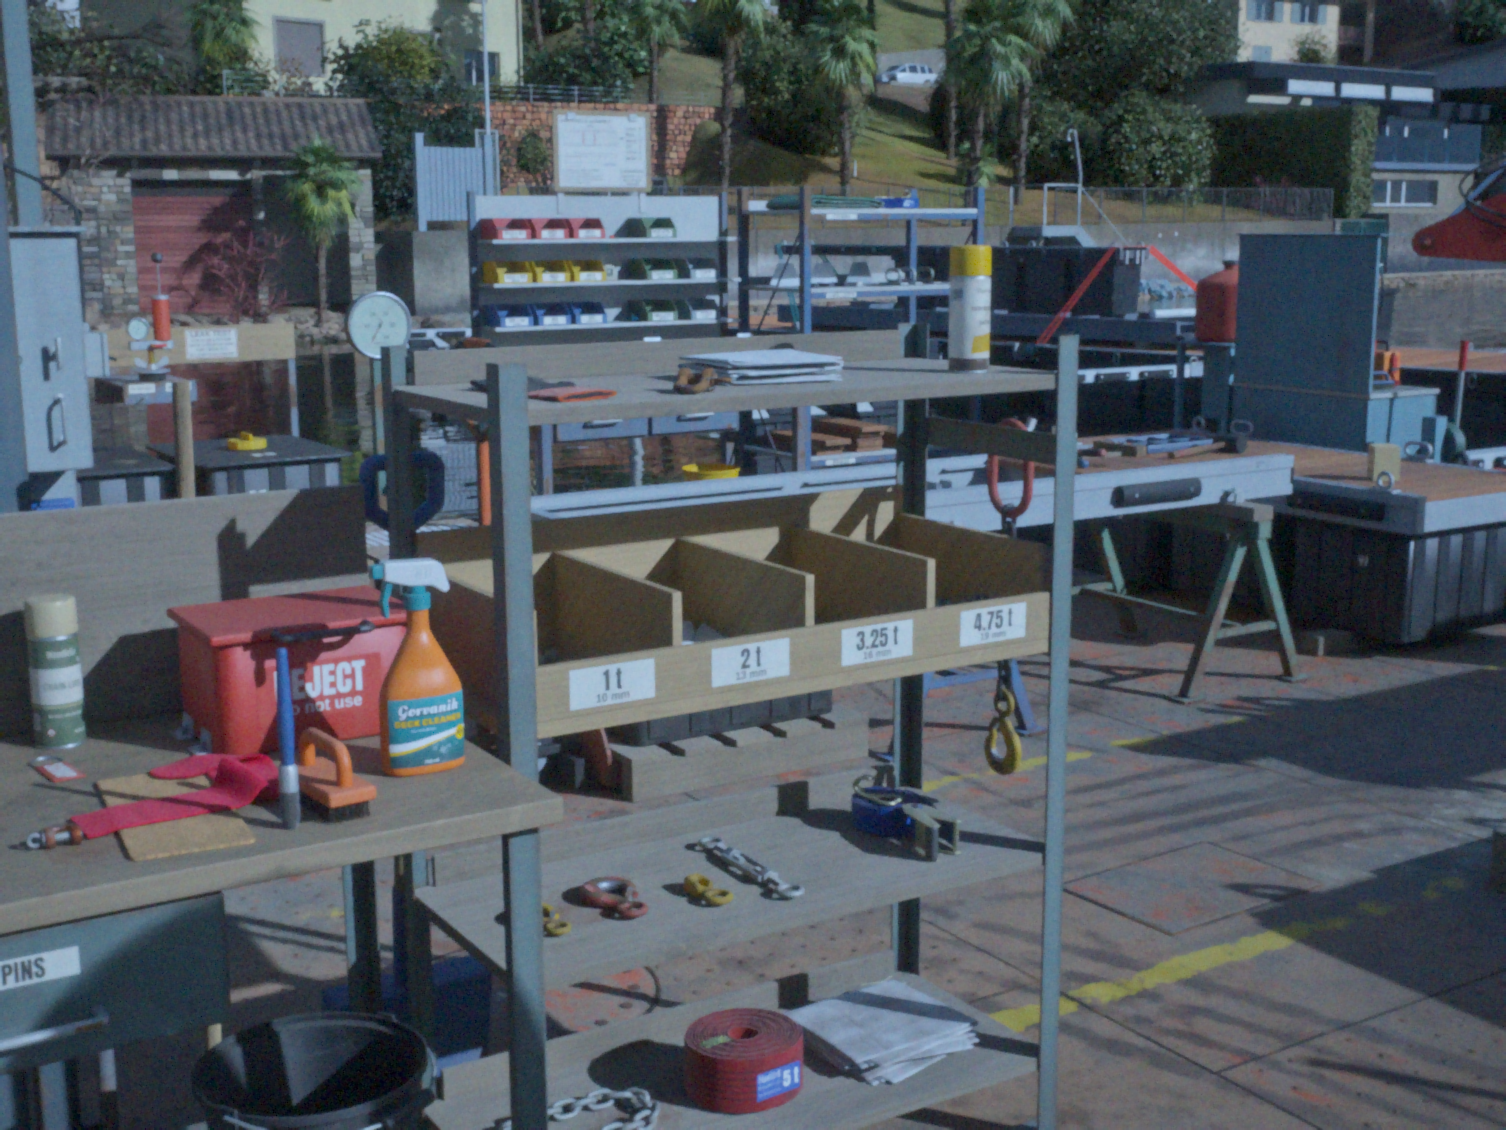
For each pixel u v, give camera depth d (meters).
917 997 3.146
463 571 2.729
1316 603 6.554
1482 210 9.123
